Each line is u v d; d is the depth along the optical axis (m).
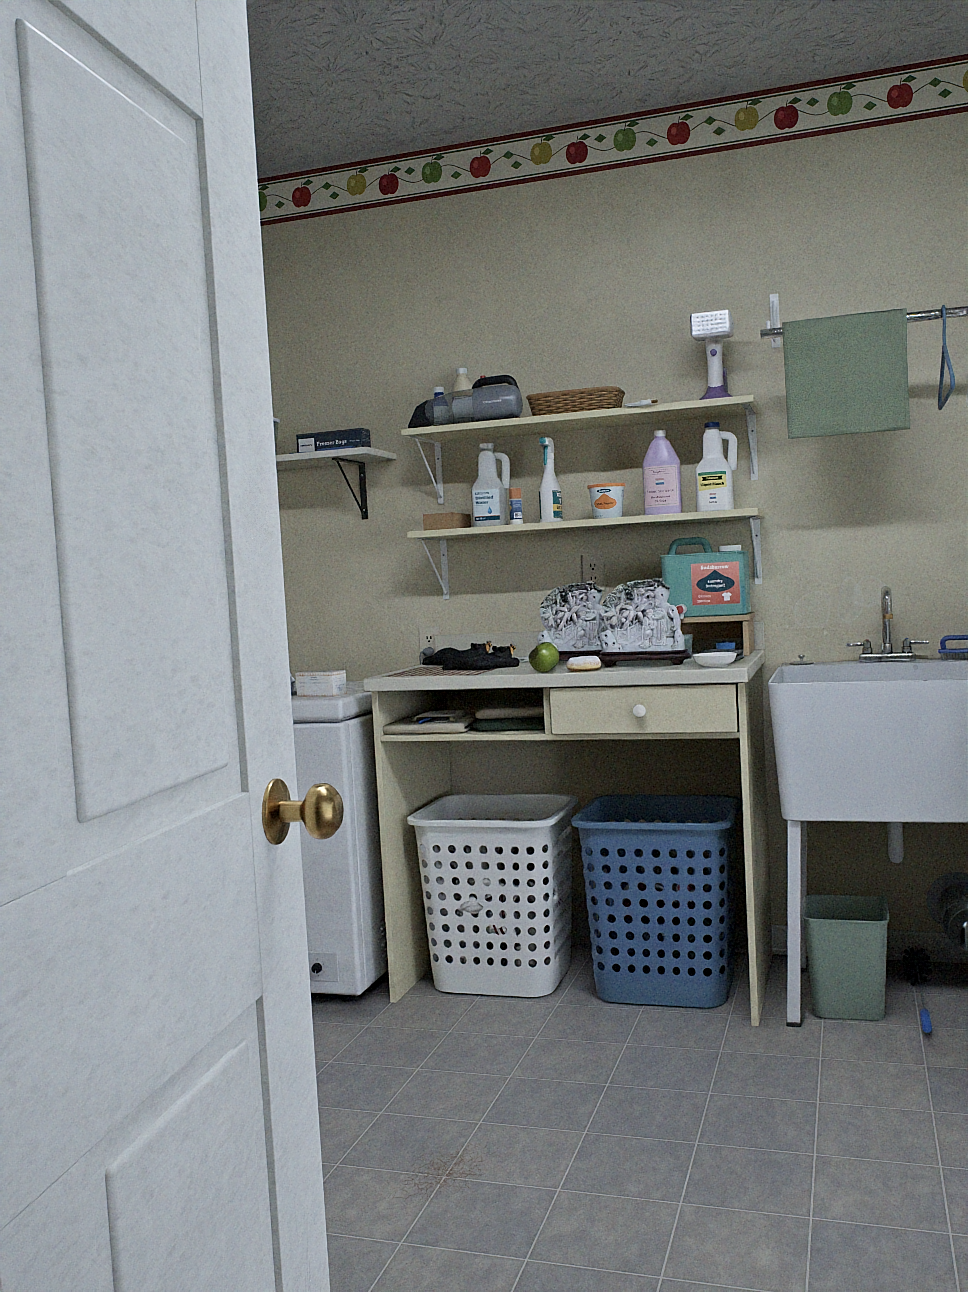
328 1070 2.766
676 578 3.225
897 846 2.975
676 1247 1.970
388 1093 2.624
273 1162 1.082
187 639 0.958
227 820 1.013
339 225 3.667
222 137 1.058
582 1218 2.074
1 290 0.729
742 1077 2.607
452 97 3.199
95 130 0.849
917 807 2.730
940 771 2.704
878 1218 2.023
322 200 3.677
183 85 0.986
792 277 3.269
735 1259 1.926
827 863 3.364
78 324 0.817
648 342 3.404
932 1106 2.421
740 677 2.807
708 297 3.342
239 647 1.051
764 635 3.368
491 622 3.616
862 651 3.231
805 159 3.234
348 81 3.062
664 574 3.238
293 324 3.741
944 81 3.112
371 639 3.743
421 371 3.622
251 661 1.075
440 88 3.137
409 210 3.593
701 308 3.350
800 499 3.308
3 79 0.740
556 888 3.201
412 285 3.609
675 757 3.474
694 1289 1.852
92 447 0.829
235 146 1.085
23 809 0.730
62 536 0.790
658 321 3.390
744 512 3.115
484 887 3.157
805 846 3.223
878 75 3.160
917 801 2.728
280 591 1.149
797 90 3.226
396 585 3.703
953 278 3.144
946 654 3.223
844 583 3.290
